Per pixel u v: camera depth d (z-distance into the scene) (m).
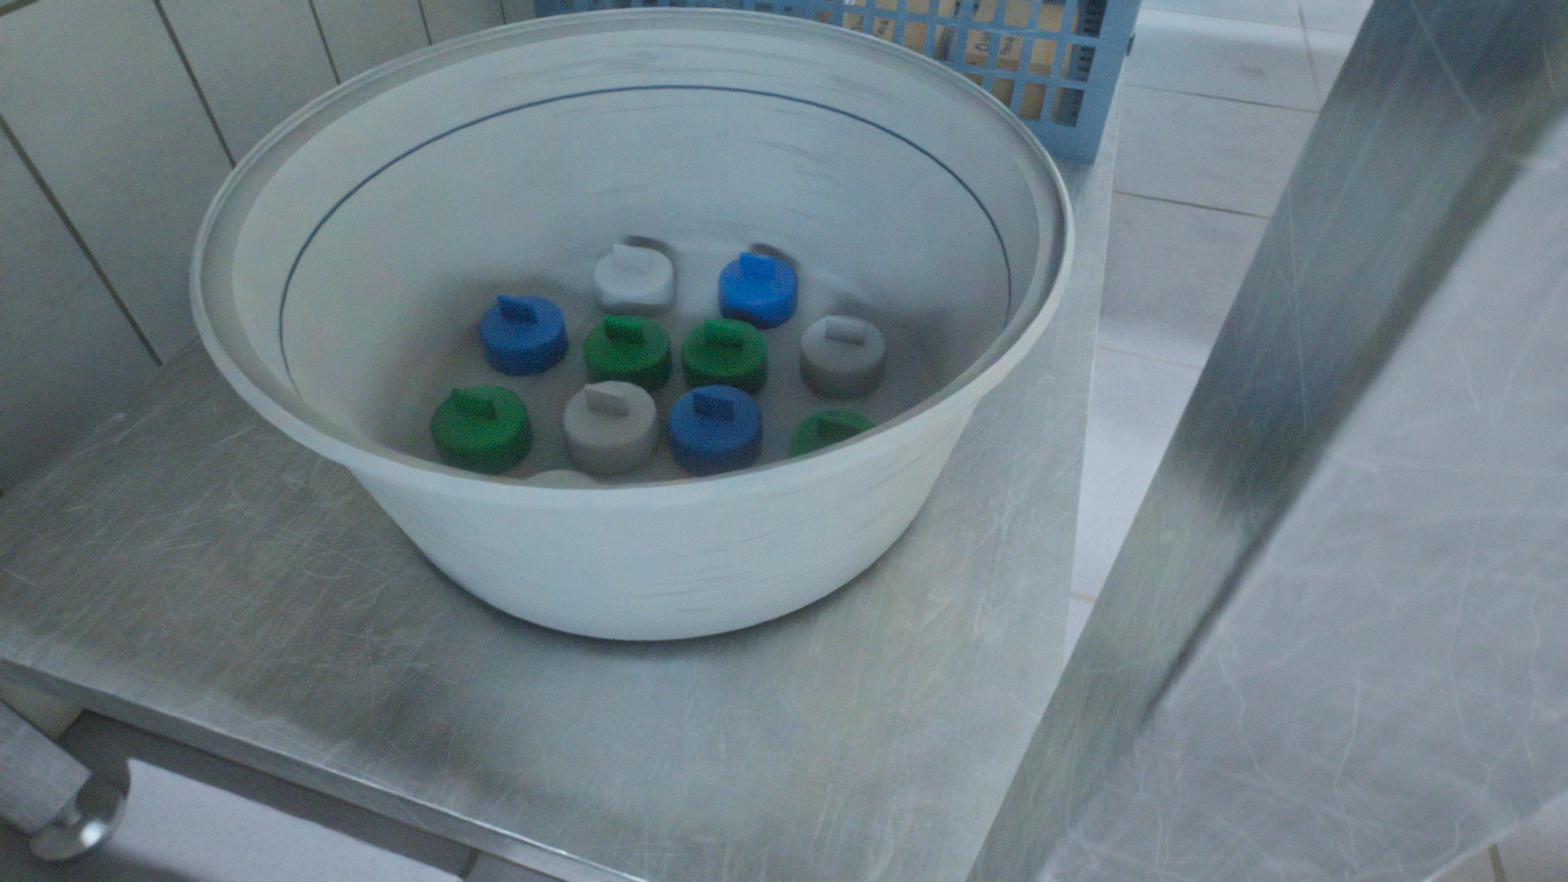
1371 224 0.070
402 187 0.529
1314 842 0.111
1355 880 0.115
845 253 0.612
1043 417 0.547
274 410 0.320
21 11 0.489
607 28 0.568
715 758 0.397
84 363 0.564
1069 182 0.735
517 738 0.402
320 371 0.446
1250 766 0.105
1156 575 0.114
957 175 0.515
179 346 0.626
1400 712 0.090
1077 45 0.908
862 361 0.538
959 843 0.373
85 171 0.538
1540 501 0.069
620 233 0.640
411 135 0.526
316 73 0.689
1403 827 0.103
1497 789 0.094
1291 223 0.091
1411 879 0.110
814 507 0.352
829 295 0.620
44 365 0.540
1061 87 0.747
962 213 0.515
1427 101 0.066
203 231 0.395
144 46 0.556
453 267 0.574
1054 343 0.595
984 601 0.455
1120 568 0.137
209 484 0.502
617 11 0.568
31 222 0.516
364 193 0.506
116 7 0.535
